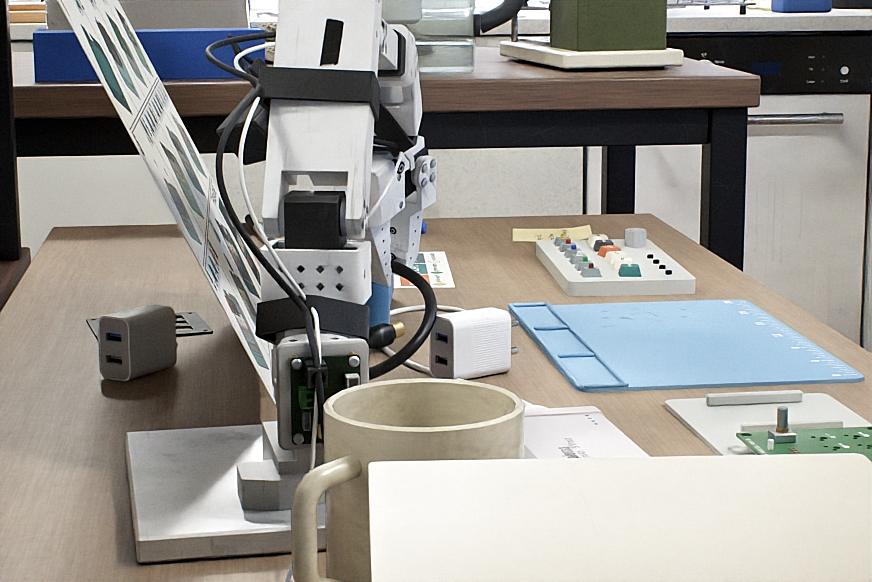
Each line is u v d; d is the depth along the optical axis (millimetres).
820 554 449
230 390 1121
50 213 3484
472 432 683
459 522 475
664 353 1205
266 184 908
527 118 1853
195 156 1343
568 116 1857
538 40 2041
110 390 1123
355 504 694
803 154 3646
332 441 702
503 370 1157
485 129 1850
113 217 3499
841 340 1252
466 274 1509
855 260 3703
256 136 1141
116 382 1143
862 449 942
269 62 2098
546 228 1750
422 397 756
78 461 969
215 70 1848
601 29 1912
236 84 1794
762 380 1129
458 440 681
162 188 993
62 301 1404
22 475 944
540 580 432
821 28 3569
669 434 1015
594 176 3605
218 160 869
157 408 1078
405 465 527
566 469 523
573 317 1322
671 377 1138
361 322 898
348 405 738
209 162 3500
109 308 1376
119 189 3490
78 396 1108
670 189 3628
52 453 984
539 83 1829
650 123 1869
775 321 1304
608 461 530
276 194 906
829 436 968
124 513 880
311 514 673
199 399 1099
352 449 691
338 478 681
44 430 1031
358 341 836
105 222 3499
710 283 1464
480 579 433
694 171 3627
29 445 1000
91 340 1265
